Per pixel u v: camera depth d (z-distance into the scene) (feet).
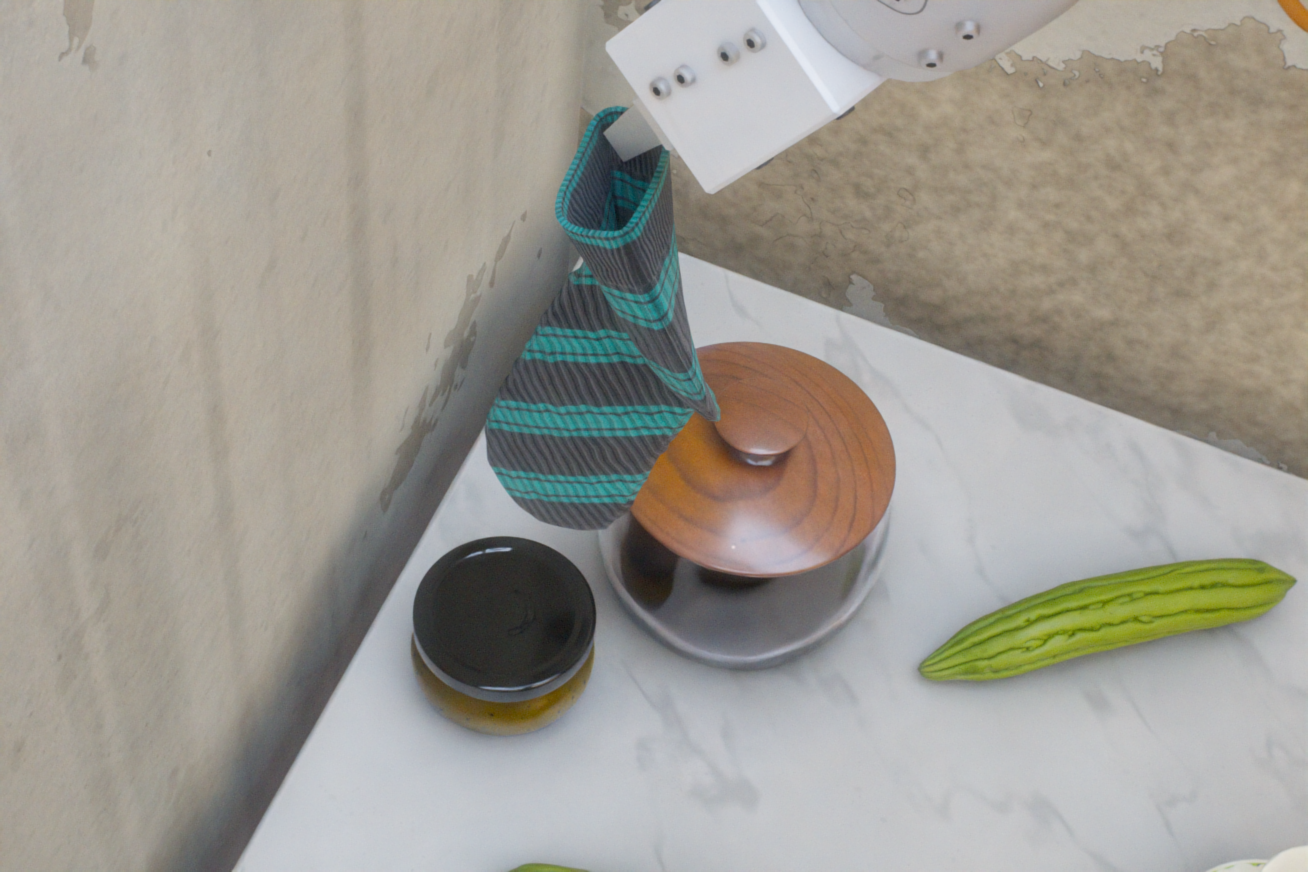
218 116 2.993
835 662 4.096
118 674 3.347
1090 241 4.347
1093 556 4.249
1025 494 4.313
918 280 4.591
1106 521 4.292
